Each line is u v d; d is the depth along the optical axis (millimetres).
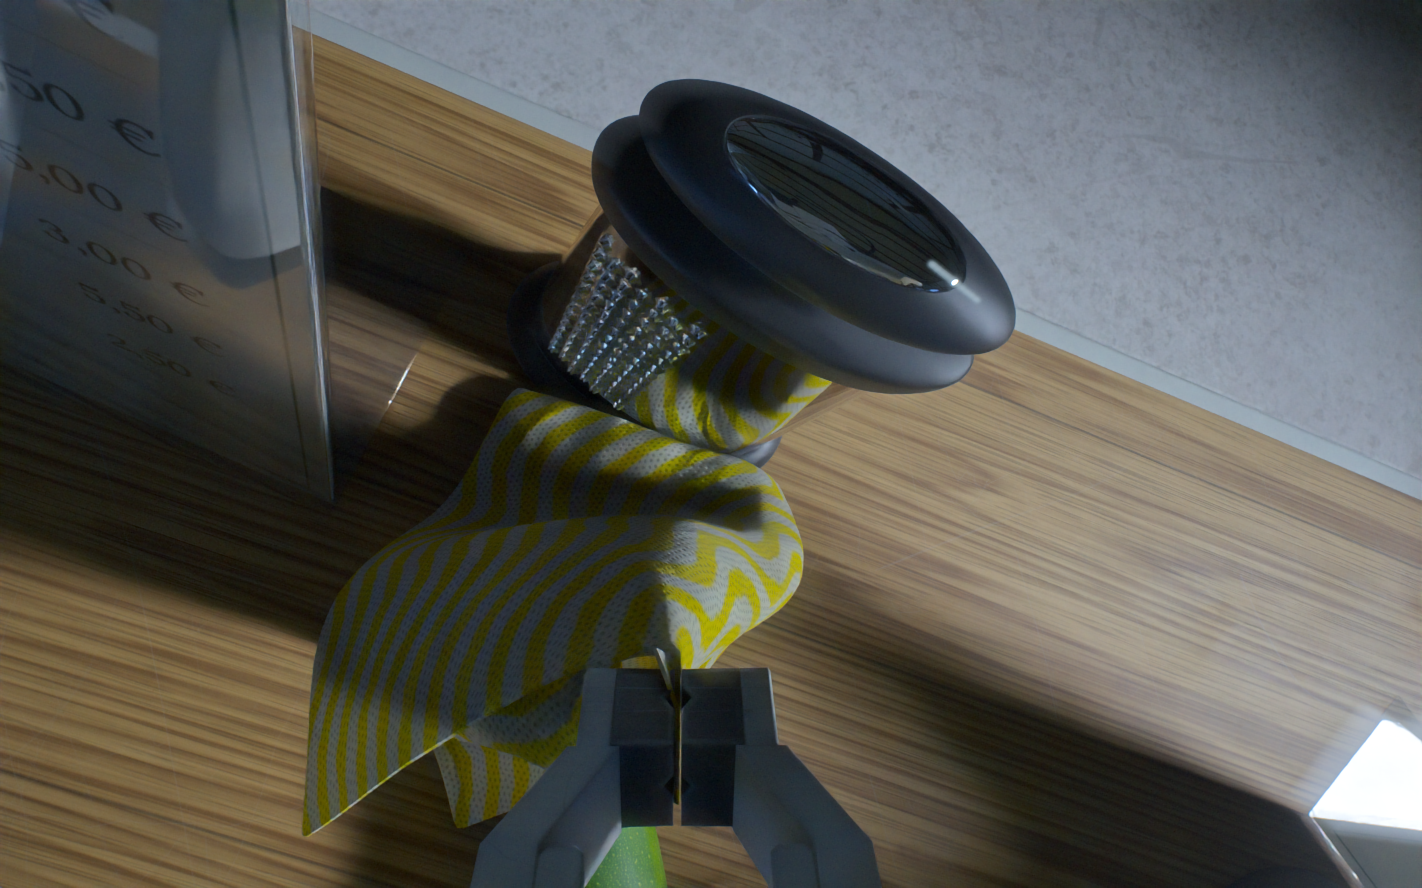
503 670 197
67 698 334
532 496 352
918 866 390
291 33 133
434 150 405
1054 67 497
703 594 205
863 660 402
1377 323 511
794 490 410
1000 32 494
